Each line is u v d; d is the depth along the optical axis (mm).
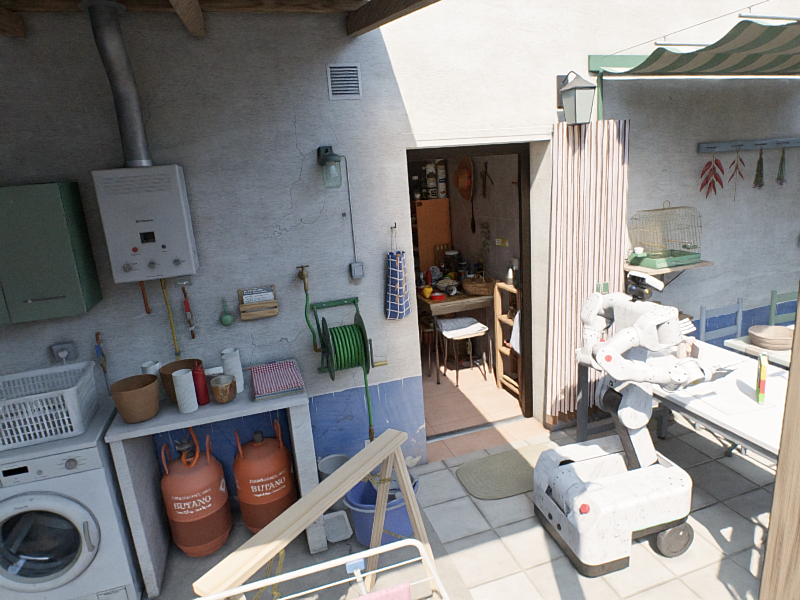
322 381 2844
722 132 3358
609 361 1958
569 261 3088
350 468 1776
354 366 2870
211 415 2137
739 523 2441
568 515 2234
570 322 3234
